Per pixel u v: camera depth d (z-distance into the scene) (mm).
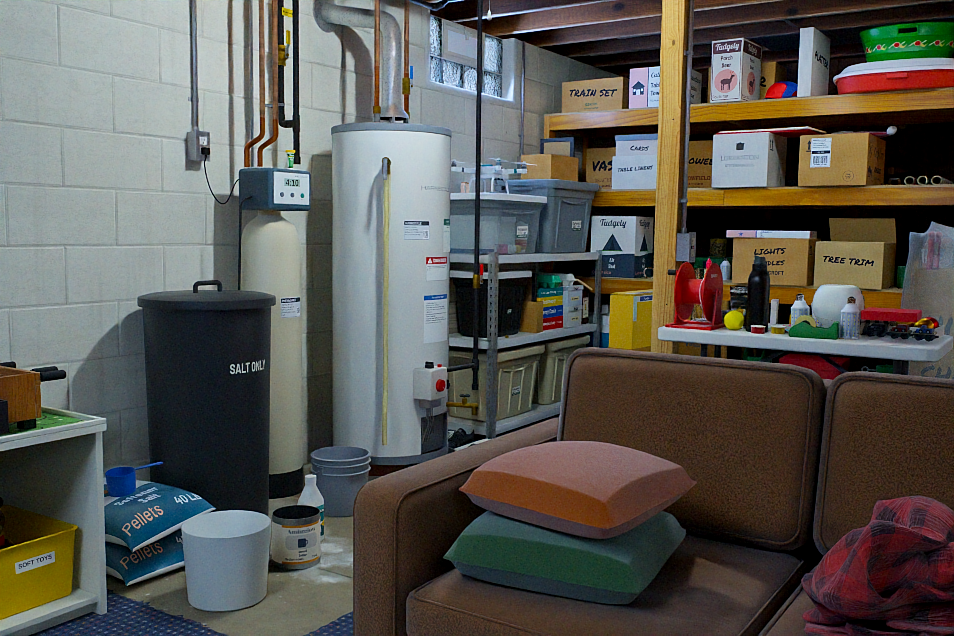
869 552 1293
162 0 3361
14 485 2705
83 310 3177
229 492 3170
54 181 3055
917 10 4822
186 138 3491
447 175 3866
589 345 5724
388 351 3758
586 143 6119
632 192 5396
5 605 2348
